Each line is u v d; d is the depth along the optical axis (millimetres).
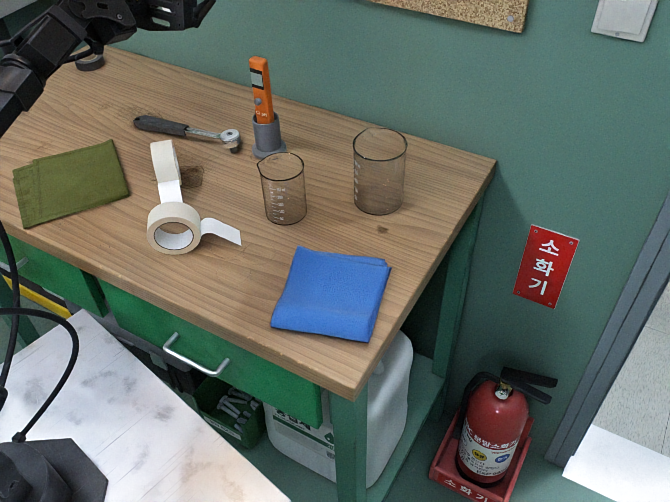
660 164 947
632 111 916
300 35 1138
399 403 1275
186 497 775
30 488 701
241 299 879
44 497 702
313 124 1185
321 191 1043
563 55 915
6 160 1130
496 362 1467
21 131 1195
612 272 1125
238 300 877
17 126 1208
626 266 1100
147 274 918
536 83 965
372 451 1230
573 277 1179
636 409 1707
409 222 982
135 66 1364
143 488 784
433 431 1677
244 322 849
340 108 1203
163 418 854
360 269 892
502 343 1411
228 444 824
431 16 982
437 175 1064
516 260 1225
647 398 1730
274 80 1245
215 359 956
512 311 1326
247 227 985
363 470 1038
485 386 1372
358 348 813
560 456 1565
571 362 1335
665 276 1060
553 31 900
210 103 1248
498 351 1437
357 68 1121
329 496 1336
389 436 1303
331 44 1116
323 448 1259
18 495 682
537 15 897
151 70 1349
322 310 826
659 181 966
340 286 872
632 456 1607
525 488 1560
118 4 712
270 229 980
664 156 936
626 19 829
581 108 954
